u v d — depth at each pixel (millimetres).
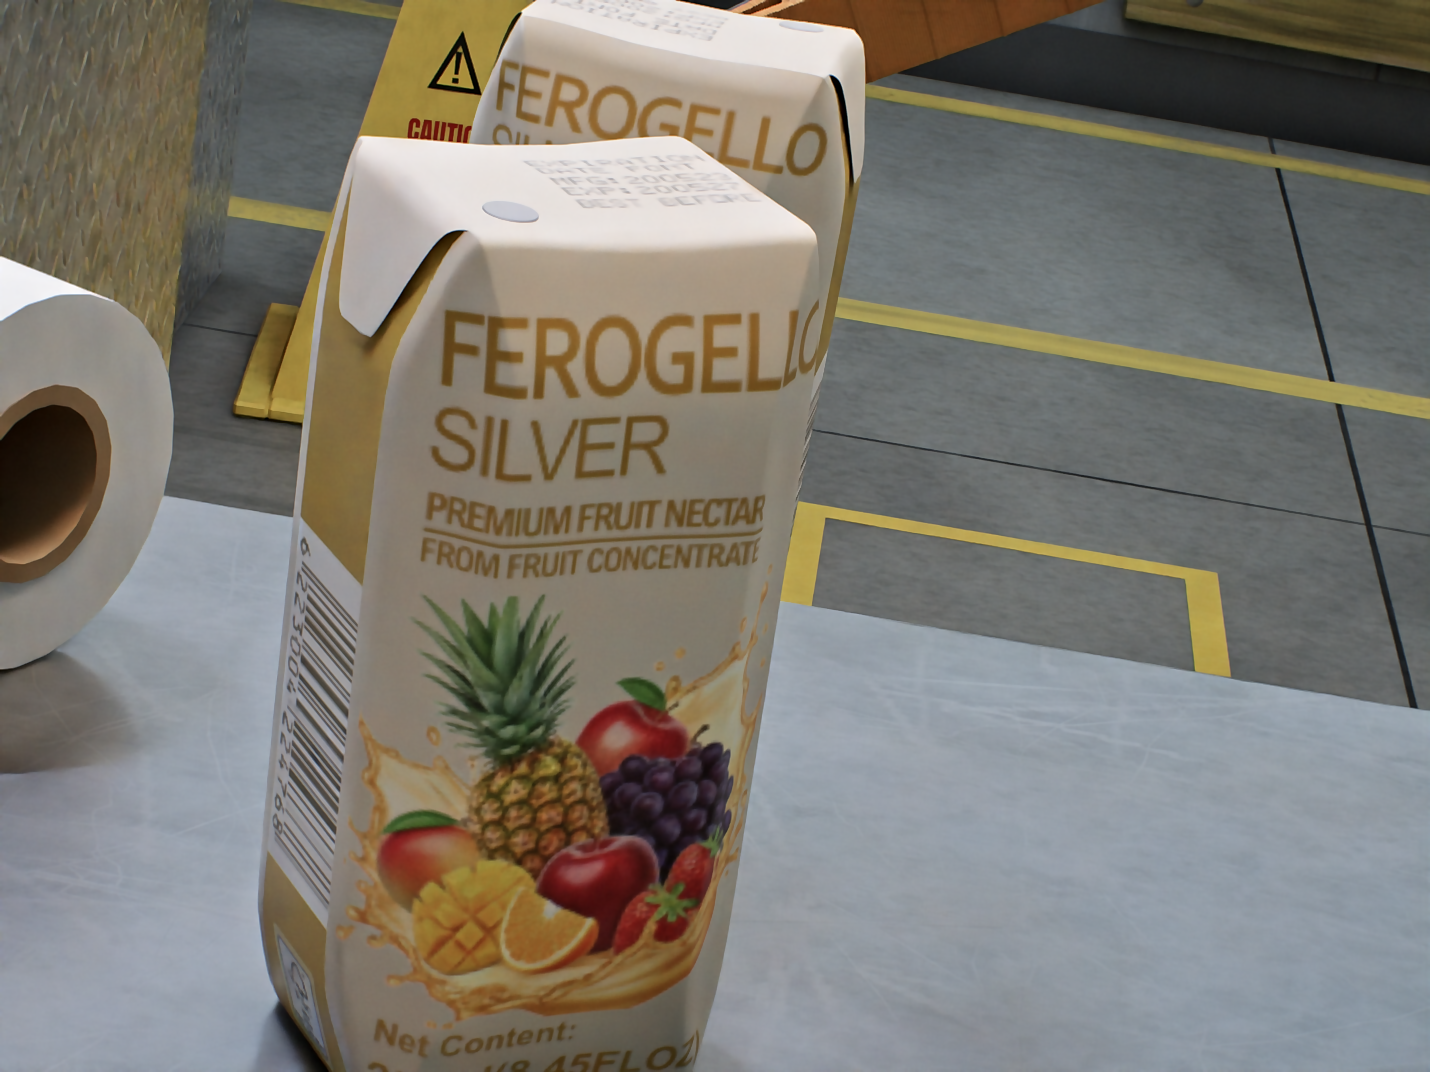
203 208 3591
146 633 524
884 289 4065
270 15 4833
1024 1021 454
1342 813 529
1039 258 4282
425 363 373
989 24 531
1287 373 4003
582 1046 408
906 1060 440
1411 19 4945
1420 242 4636
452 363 372
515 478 374
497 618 380
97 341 498
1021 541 3370
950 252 4247
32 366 490
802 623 566
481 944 395
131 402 508
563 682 387
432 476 376
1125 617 3230
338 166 4199
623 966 404
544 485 376
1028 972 466
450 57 3348
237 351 3538
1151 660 3143
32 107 2300
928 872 490
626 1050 411
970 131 4810
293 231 3935
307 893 404
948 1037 447
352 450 386
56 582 507
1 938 433
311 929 404
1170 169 4786
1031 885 491
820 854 490
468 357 371
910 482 3477
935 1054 442
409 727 386
